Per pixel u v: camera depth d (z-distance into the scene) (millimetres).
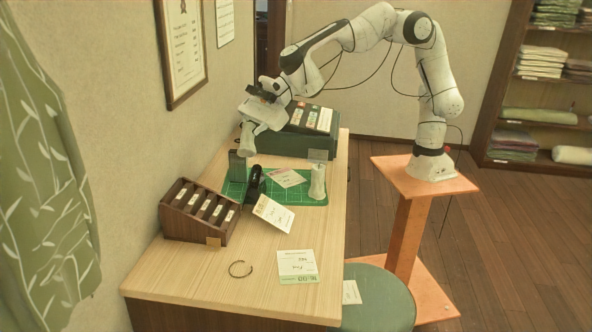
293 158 1494
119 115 808
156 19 911
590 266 2180
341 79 3344
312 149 1467
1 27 432
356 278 1270
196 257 974
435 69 1334
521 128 3342
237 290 885
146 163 949
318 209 1195
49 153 522
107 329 847
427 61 1327
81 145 695
